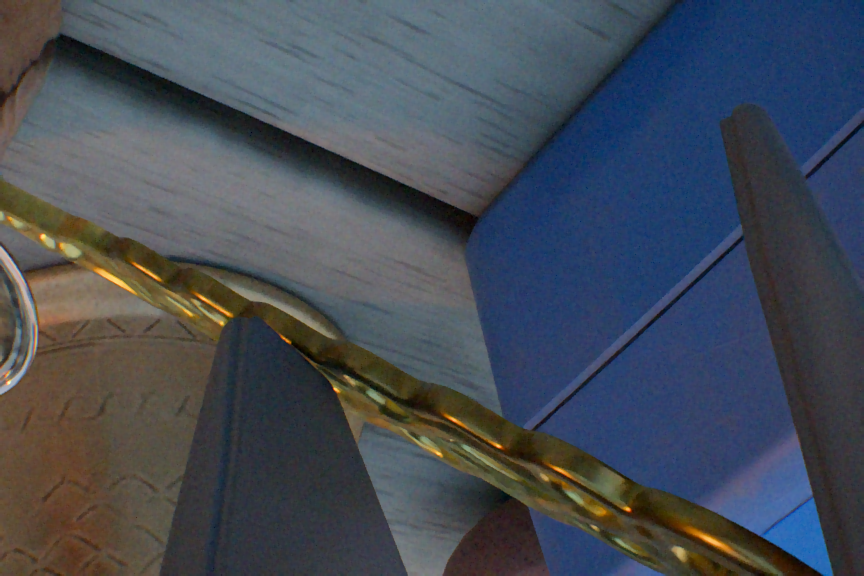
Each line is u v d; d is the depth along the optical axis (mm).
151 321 280
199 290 125
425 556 397
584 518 106
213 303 125
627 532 102
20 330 180
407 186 296
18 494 255
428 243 294
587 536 235
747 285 218
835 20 215
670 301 233
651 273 237
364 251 292
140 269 132
